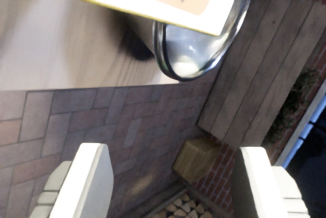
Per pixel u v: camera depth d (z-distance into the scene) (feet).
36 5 0.591
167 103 5.727
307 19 5.853
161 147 6.601
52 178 0.242
